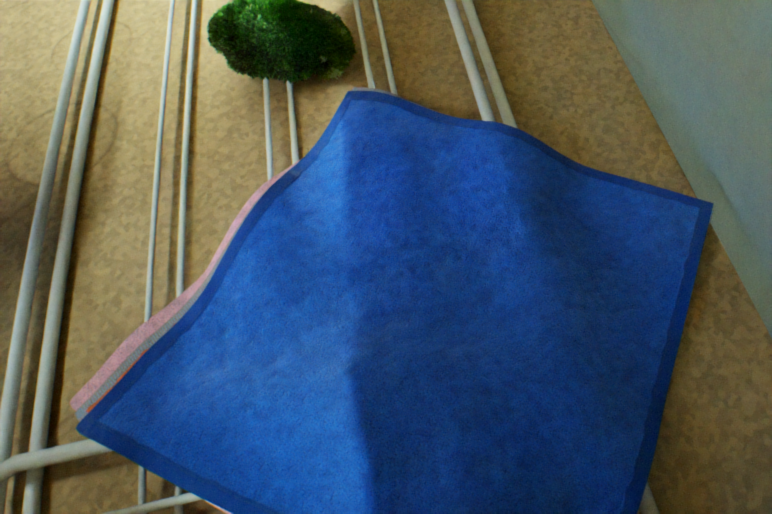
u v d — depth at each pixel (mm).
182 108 507
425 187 445
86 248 424
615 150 495
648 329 397
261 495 310
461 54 556
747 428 366
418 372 353
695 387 381
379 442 329
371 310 388
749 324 408
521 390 354
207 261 423
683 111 521
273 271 399
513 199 436
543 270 403
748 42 410
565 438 338
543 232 422
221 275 402
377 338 371
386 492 313
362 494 313
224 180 465
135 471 337
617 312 401
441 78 538
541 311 386
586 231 438
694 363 391
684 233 443
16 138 481
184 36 560
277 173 471
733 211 472
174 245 429
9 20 567
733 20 422
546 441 336
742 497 342
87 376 369
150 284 396
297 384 347
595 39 574
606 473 328
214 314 387
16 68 529
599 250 430
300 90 524
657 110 571
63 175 461
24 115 496
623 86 538
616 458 334
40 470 328
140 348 365
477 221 429
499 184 444
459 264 410
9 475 314
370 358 359
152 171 467
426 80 536
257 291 391
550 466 328
